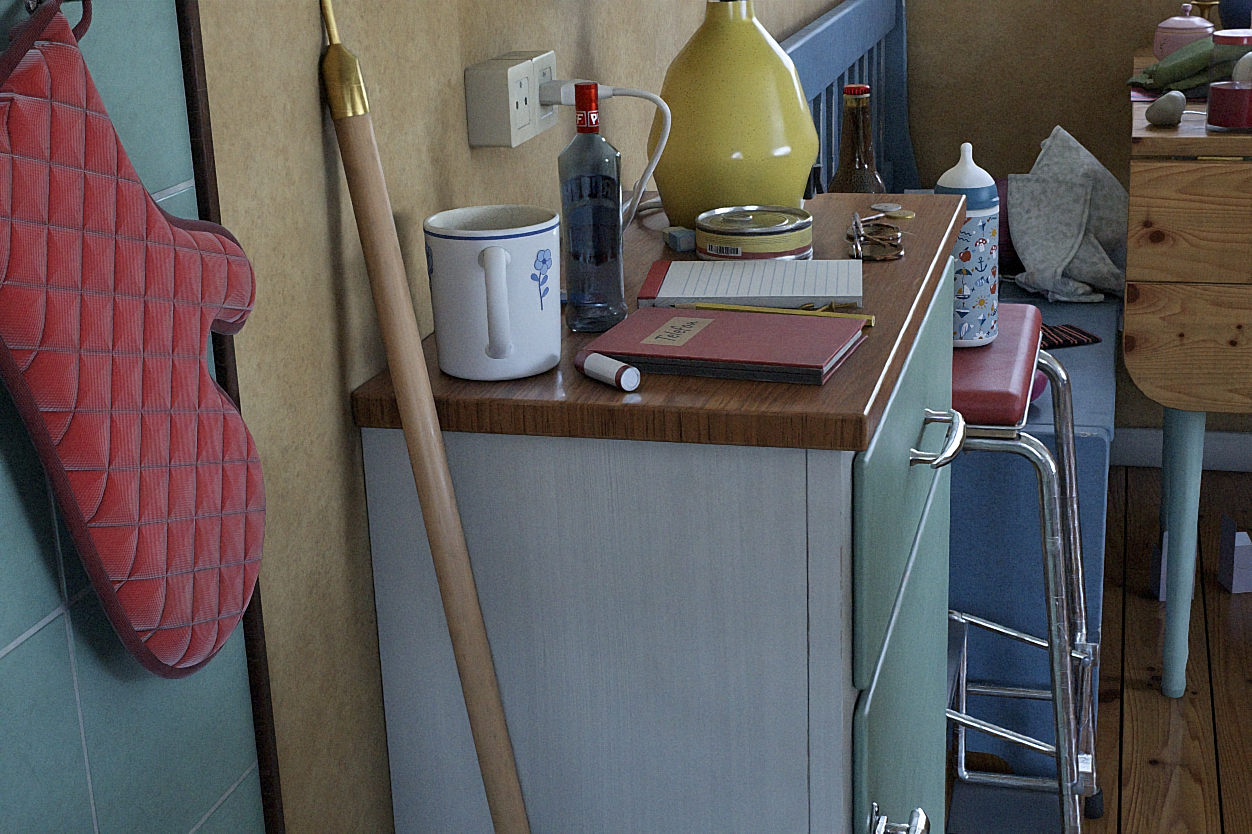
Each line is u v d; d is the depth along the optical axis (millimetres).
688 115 1419
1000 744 2178
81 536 743
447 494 1051
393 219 1030
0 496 725
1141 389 2222
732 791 1096
